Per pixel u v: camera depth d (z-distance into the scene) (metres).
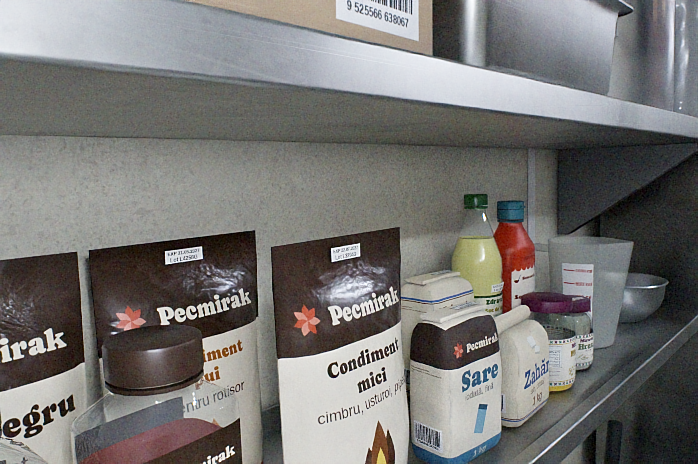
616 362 0.816
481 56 0.418
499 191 0.981
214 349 0.455
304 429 0.399
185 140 0.536
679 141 0.915
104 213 0.483
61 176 0.456
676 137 0.778
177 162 0.531
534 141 0.788
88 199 0.473
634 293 0.975
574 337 0.712
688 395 1.165
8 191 0.428
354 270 0.450
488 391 0.550
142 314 0.419
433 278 0.693
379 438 0.436
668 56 0.764
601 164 1.091
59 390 0.372
